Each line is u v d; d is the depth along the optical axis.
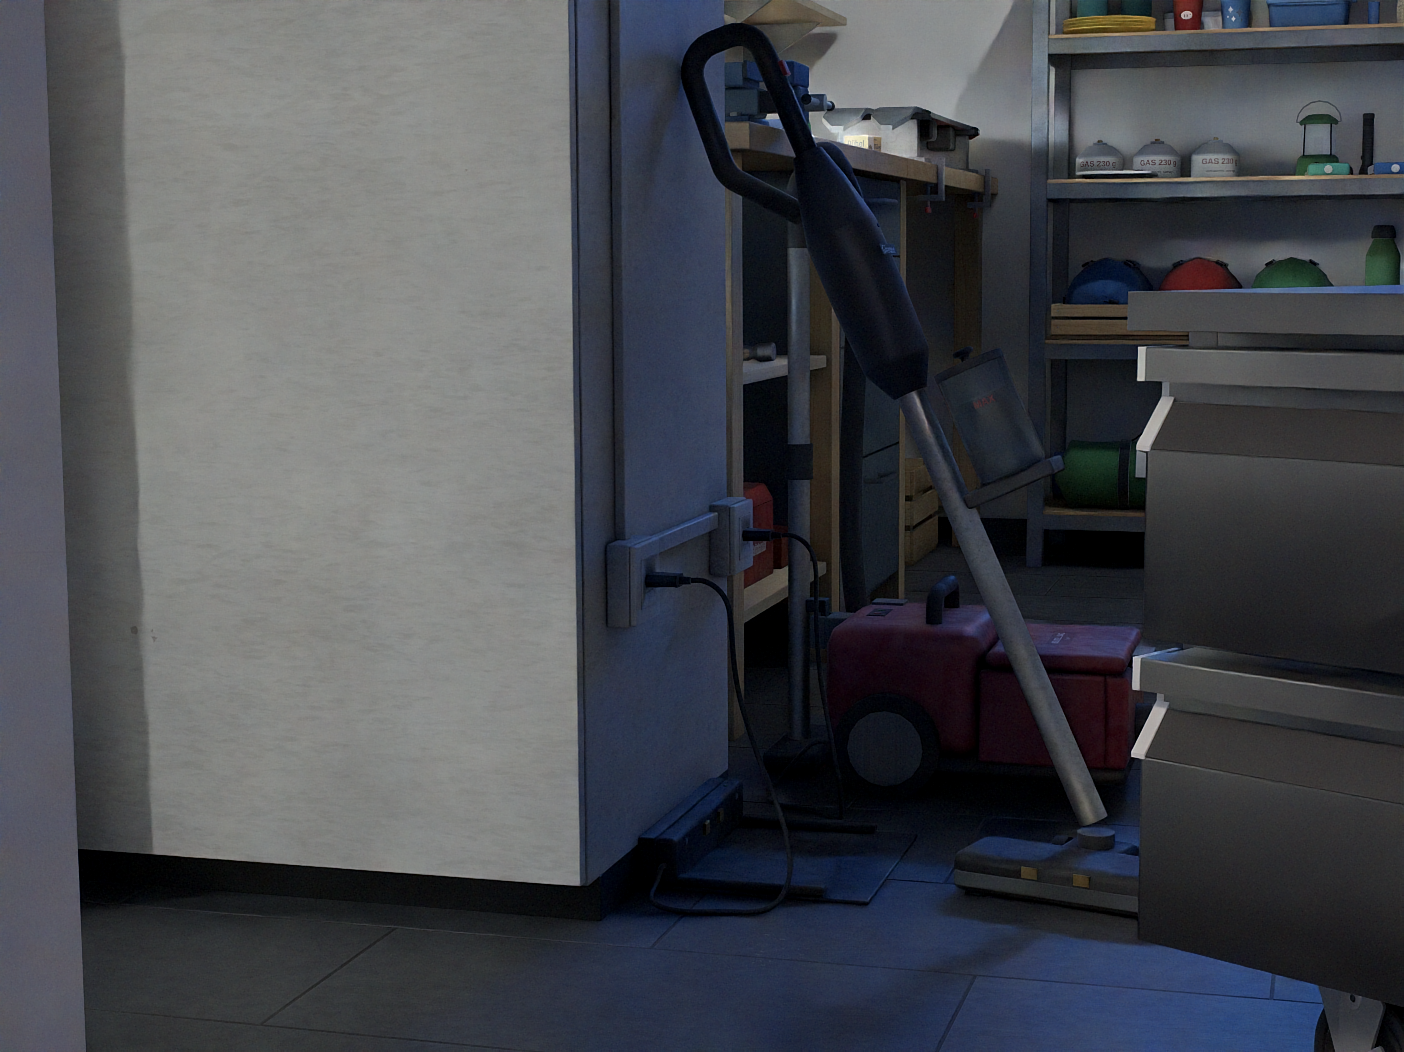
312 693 2.375
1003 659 2.862
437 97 2.259
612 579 2.359
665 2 2.516
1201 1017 2.067
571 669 2.290
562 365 2.255
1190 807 1.716
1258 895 1.679
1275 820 1.662
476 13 2.237
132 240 2.372
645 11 2.445
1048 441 5.502
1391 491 1.571
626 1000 2.124
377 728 2.359
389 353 2.305
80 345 2.404
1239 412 1.684
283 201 2.319
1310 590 1.624
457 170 2.262
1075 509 5.101
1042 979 2.179
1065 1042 2.003
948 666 2.881
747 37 2.536
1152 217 5.371
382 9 2.264
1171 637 1.715
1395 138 5.198
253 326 2.345
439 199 2.271
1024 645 2.495
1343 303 1.583
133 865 2.529
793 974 2.199
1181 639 1.708
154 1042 2.018
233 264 2.343
